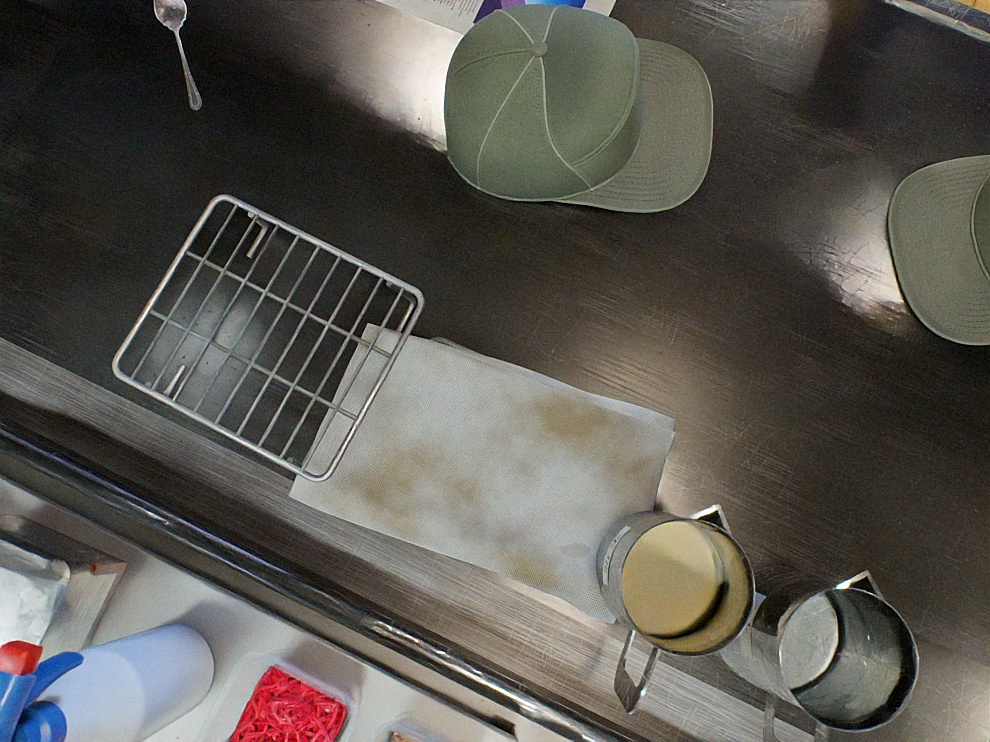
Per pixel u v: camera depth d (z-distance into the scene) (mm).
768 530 706
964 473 713
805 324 741
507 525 667
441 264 757
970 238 741
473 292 752
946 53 790
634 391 732
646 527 569
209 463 764
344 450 655
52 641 568
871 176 767
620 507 672
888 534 704
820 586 560
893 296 745
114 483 717
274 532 751
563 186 737
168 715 548
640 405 729
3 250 767
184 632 611
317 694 585
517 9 699
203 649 613
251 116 789
